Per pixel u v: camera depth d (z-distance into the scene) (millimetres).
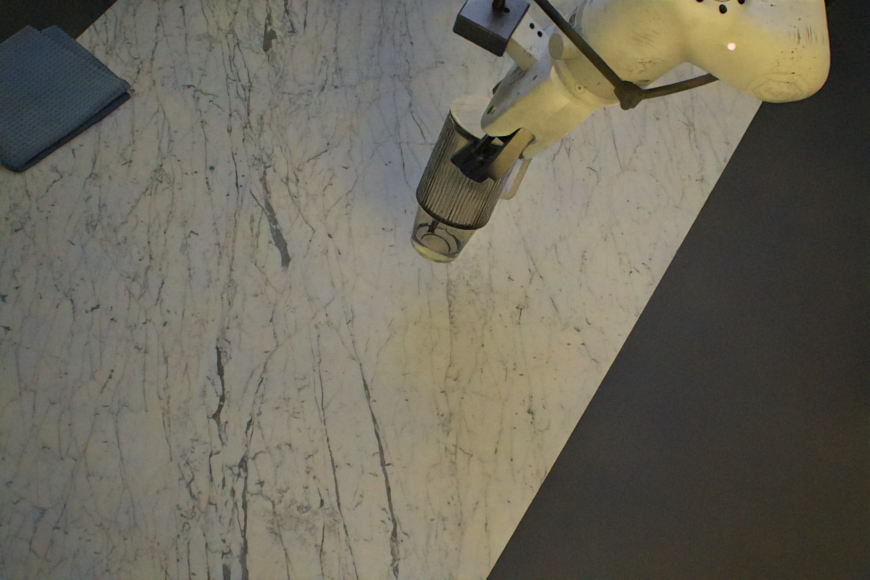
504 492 1231
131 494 1217
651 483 1243
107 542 1187
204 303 1348
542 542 1203
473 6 1095
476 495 1229
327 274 1374
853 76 1578
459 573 1182
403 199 1438
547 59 1087
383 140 1488
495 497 1228
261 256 1386
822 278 1394
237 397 1283
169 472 1232
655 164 1480
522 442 1264
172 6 1610
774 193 1462
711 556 1200
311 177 1452
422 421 1274
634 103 1044
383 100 1525
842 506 1233
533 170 1468
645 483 1243
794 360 1330
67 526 1195
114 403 1274
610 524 1216
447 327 1340
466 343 1329
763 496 1238
